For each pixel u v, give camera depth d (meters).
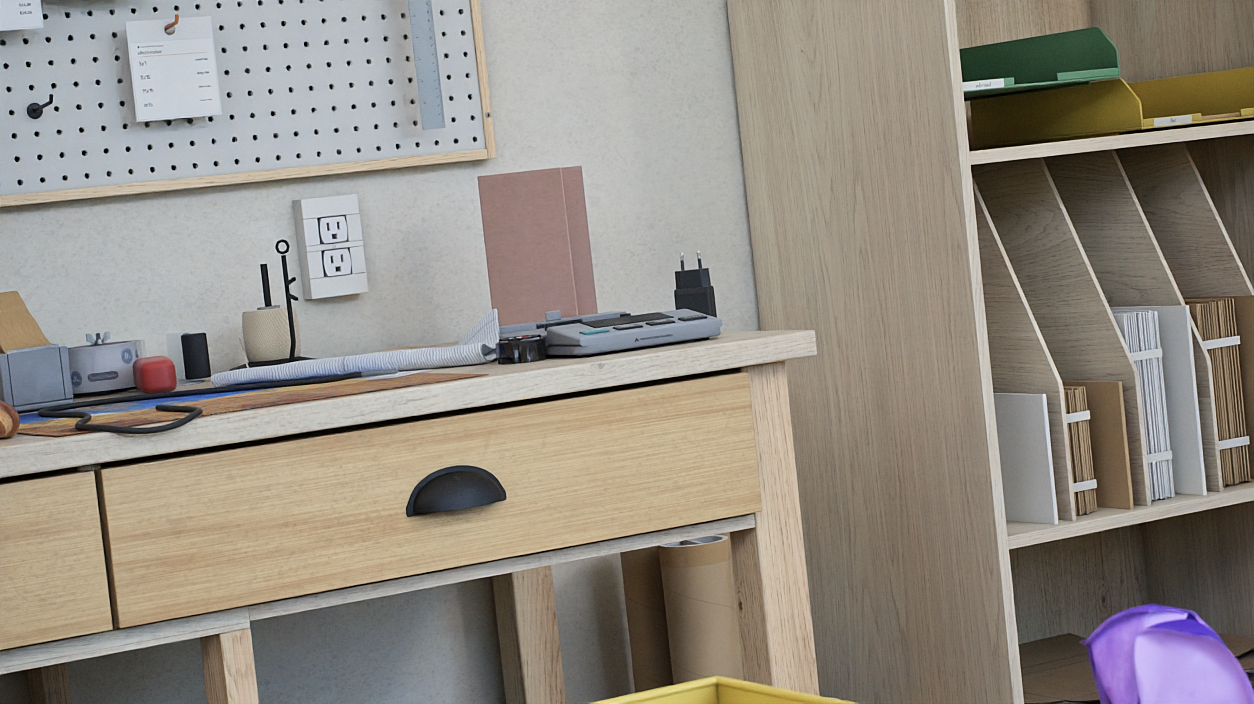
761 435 2.692
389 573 2.468
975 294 3.036
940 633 3.170
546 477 2.549
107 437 2.323
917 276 3.121
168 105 2.981
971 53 3.443
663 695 1.451
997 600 3.066
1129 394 3.190
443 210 3.215
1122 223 3.336
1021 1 3.627
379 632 3.174
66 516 2.316
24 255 2.961
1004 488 3.193
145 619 2.352
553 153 3.289
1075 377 3.273
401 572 2.474
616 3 3.333
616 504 2.587
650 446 2.606
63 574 2.315
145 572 2.352
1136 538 3.727
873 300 3.204
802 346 2.680
